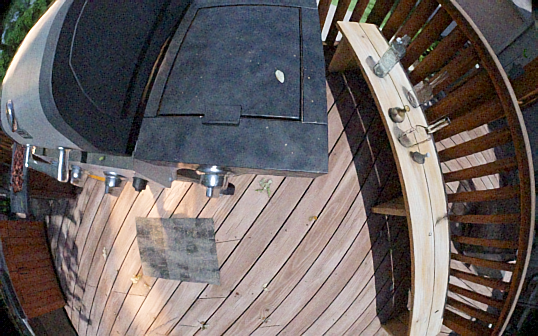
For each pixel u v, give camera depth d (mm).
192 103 308
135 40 227
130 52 225
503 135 360
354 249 1119
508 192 342
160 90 313
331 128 1274
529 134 854
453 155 732
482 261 448
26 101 97
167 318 976
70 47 105
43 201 972
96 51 152
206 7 366
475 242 530
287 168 288
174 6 306
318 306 1036
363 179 1210
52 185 848
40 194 678
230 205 1166
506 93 284
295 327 1000
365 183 1204
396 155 803
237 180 1197
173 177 421
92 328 817
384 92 854
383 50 918
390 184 1205
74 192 1135
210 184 333
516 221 267
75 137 158
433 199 750
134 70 253
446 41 530
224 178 348
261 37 339
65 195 986
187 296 1031
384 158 1240
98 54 157
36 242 752
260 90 314
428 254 693
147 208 1145
